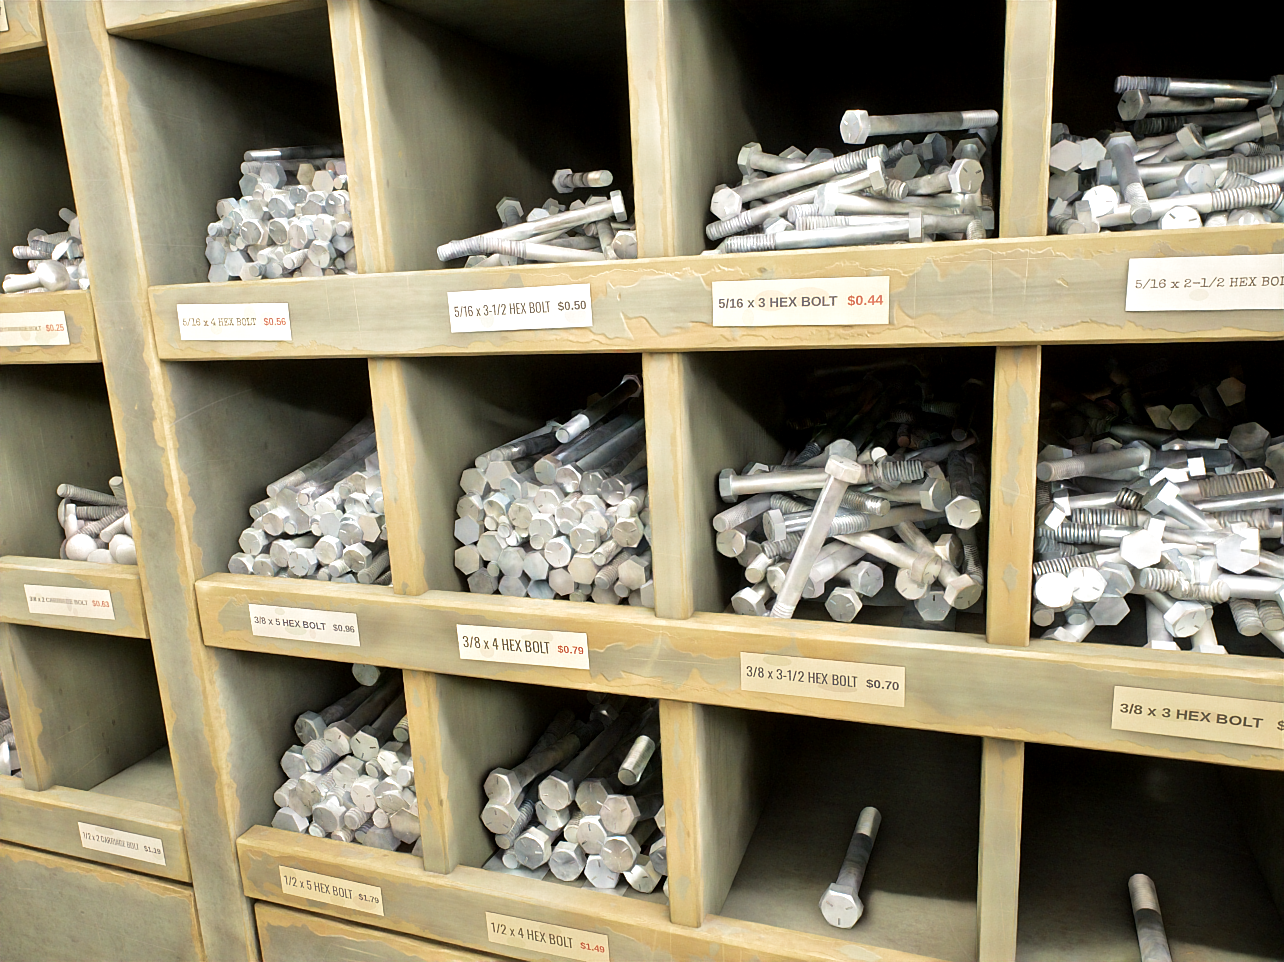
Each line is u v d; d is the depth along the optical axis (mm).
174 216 496
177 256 499
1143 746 360
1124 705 358
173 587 520
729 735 498
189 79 503
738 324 378
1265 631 378
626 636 428
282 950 559
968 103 619
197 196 510
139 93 474
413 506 464
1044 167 334
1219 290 318
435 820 499
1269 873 486
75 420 627
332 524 518
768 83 539
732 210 411
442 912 504
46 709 614
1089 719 365
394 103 440
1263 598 371
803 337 370
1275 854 477
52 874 621
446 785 500
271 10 430
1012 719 375
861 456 456
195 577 517
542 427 596
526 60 557
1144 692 355
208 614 515
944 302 349
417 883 506
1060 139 436
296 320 452
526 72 562
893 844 542
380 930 531
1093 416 535
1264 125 371
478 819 534
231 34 470
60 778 624
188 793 553
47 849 612
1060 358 634
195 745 542
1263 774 501
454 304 420
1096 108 595
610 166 689
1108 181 381
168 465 501
